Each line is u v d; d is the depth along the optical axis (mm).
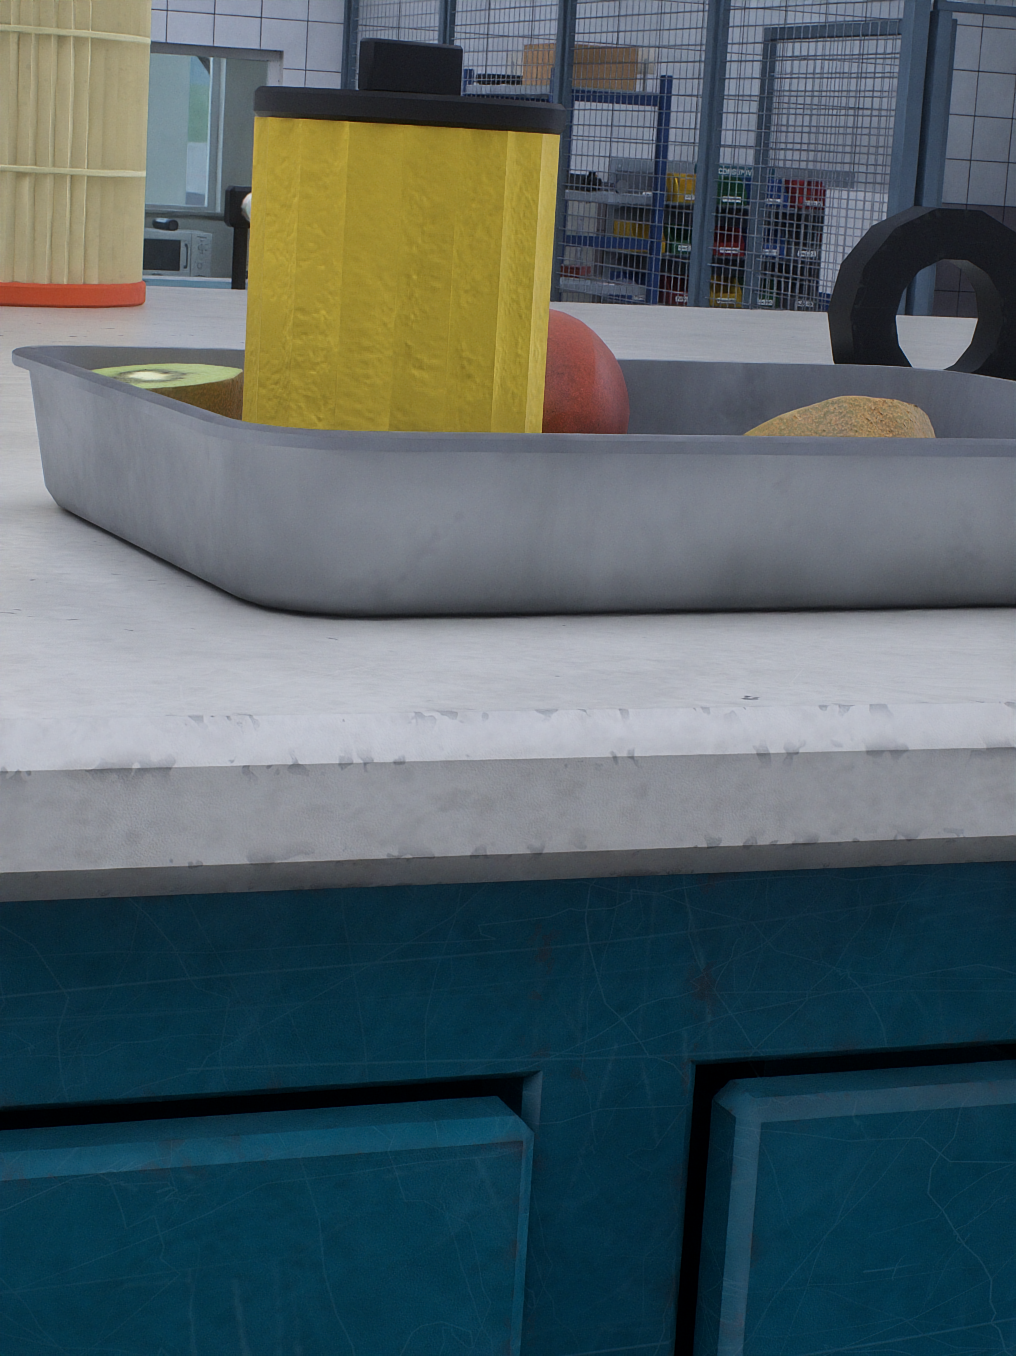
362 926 562
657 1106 595
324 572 636
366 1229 558
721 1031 596
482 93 10125
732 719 566
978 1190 609
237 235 6084
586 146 12093
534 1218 589
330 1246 556
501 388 726
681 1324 1264
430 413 716
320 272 713
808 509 682
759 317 2015
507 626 649
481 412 722
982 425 910
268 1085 562
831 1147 593
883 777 575
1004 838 589
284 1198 550
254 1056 559
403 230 705
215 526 656
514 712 551
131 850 521
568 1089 586
